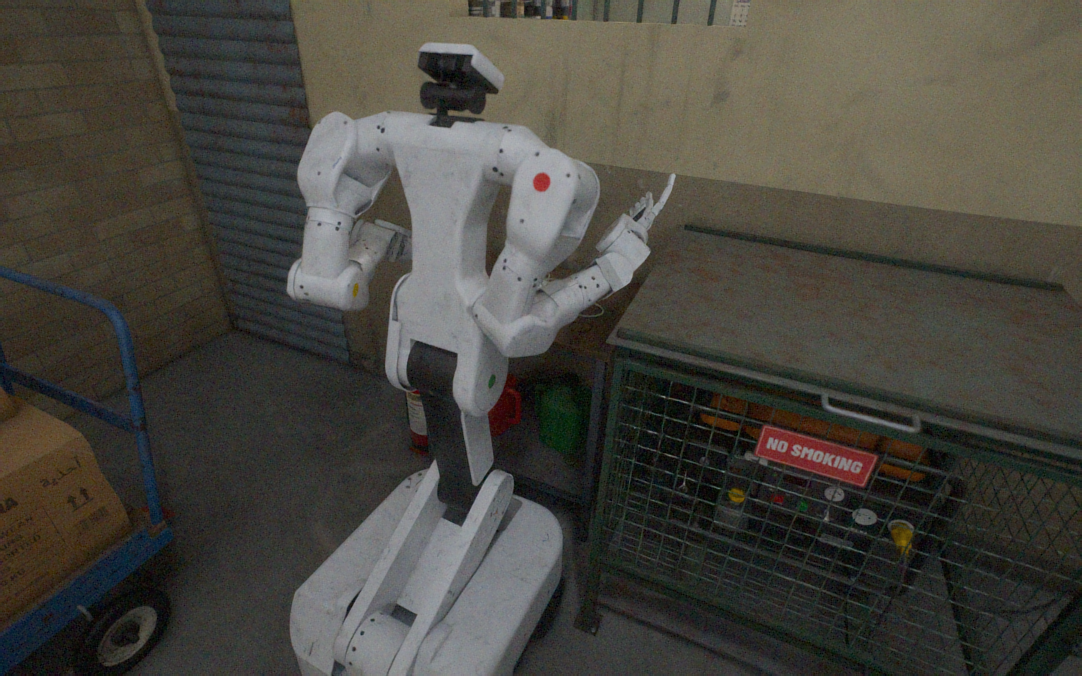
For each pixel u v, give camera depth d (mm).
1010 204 1376
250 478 2120
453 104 949
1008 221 1393
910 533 1245
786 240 1573
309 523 1945
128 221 2436
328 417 2441
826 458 1043
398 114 1006
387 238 1339
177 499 2023
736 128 1555
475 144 924
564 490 1821
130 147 2374
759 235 1602
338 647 1231
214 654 1550
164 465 2169
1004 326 1198
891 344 1123
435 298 1073
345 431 2365
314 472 2156
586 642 1600
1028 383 1014
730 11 3683
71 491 1264
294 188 2361
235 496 2042
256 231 2588
